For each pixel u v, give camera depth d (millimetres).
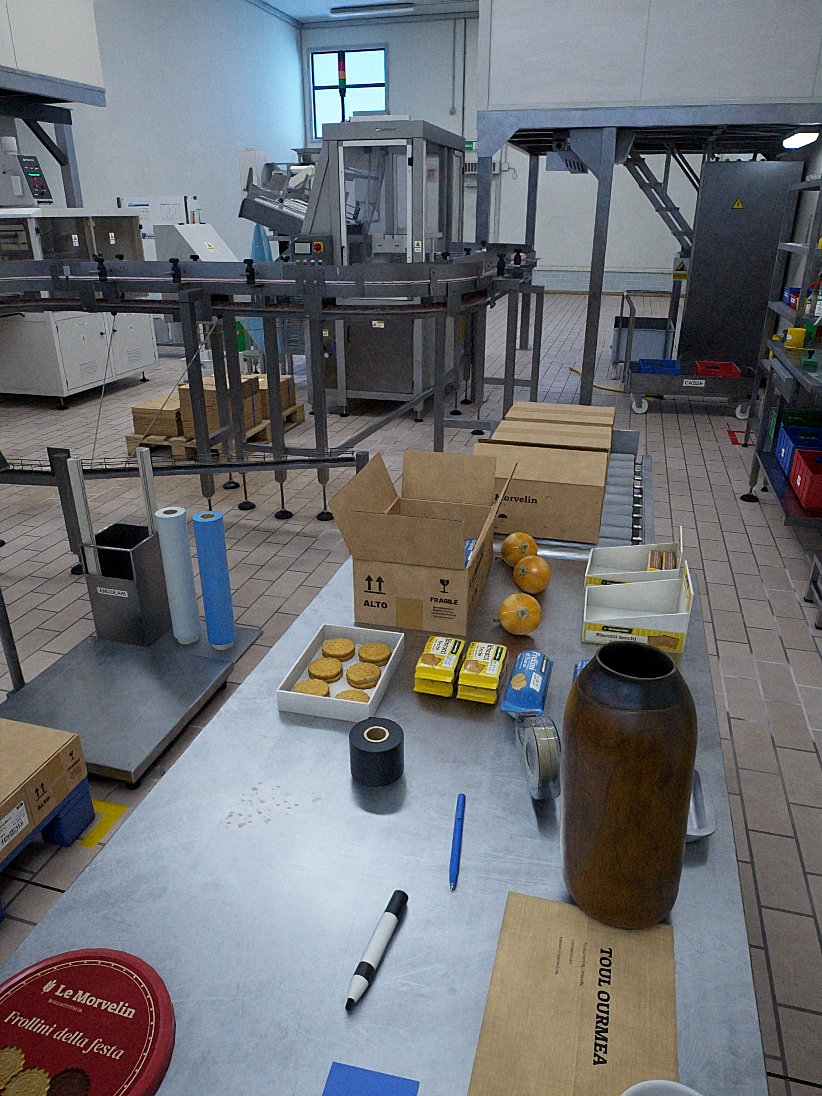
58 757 1881
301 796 930
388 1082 607
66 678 2523
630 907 724
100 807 2098
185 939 744
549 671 1113
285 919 766
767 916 1768
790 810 2085
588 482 1608
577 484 1610
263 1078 623
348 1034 657
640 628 1231
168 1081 620
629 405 6485
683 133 6298
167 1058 629
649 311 12722
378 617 1311
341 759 993
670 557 1426
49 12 7085
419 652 1235
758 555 3647
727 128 5748
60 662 2613
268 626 3023
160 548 2736
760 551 3690
